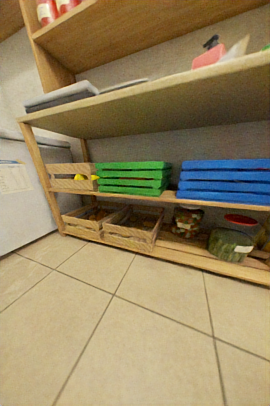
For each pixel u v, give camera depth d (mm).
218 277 542
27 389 273
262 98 370
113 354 322
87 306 434
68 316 405
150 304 438
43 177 665
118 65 652
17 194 655
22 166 653
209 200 405
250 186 348
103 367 302
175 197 466
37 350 331
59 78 666
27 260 652
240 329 369
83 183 578
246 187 353
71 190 626
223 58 307
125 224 835
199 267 541
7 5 634
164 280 530
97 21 472
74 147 983
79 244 782
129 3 421
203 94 346
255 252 616
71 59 638
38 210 770
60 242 805
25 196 691
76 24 481
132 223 930
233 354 320
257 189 345
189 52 541
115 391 269
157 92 334
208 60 351
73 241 815
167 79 306
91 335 360
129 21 473
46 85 615
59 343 344
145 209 961
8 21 703
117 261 639
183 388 272
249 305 432
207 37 506
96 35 522
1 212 608
